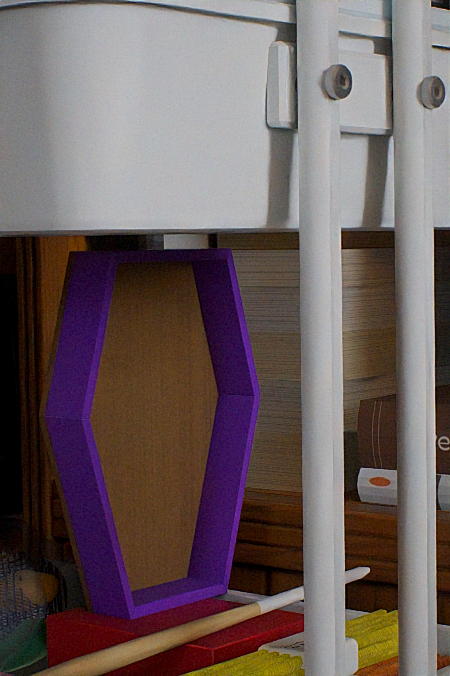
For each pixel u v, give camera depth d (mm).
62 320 808
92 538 810
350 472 947
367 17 649
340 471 611
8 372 1208
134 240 1078
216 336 889
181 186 578
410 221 652
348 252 938
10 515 1163
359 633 752
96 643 804
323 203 602
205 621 772
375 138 667
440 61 698
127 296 844
